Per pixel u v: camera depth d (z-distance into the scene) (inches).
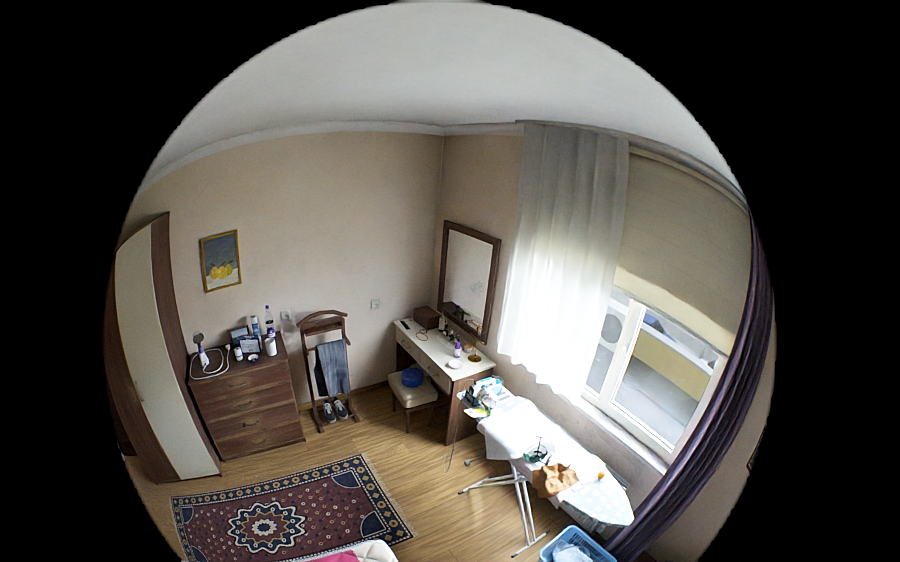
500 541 80.28
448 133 97.59
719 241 37.27
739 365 35.50
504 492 96.49
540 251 74.60
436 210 114.82
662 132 29.99
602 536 75.27
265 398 90.65
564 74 24.23
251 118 45.79
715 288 41.22
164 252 59.63
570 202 64.43
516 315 86.90
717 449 38.54
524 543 79.28
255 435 93.54
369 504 88.74
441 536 81.52
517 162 78.16
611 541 66.82
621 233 54.28
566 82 27.24
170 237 64.66
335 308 111.49
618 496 55.13
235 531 67.63
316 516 81.57
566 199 64.32
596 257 65.94
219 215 73.53
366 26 14.17
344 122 79.15
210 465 79.47
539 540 79.86
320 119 70.36
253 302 93.20
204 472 78.69
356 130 84.42
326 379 104.17
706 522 40.14
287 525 76.20
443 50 23.30
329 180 89.13
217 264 79.64
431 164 104.52
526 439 70.77
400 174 100.73
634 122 33.37
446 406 131.79
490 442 71.71
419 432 118.19
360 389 132.72
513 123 70.51
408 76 35.35
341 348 103.31
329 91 40.24
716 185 31.22
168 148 27.76
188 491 72.67
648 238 53.05
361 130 85.26
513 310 86.52
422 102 56.17
